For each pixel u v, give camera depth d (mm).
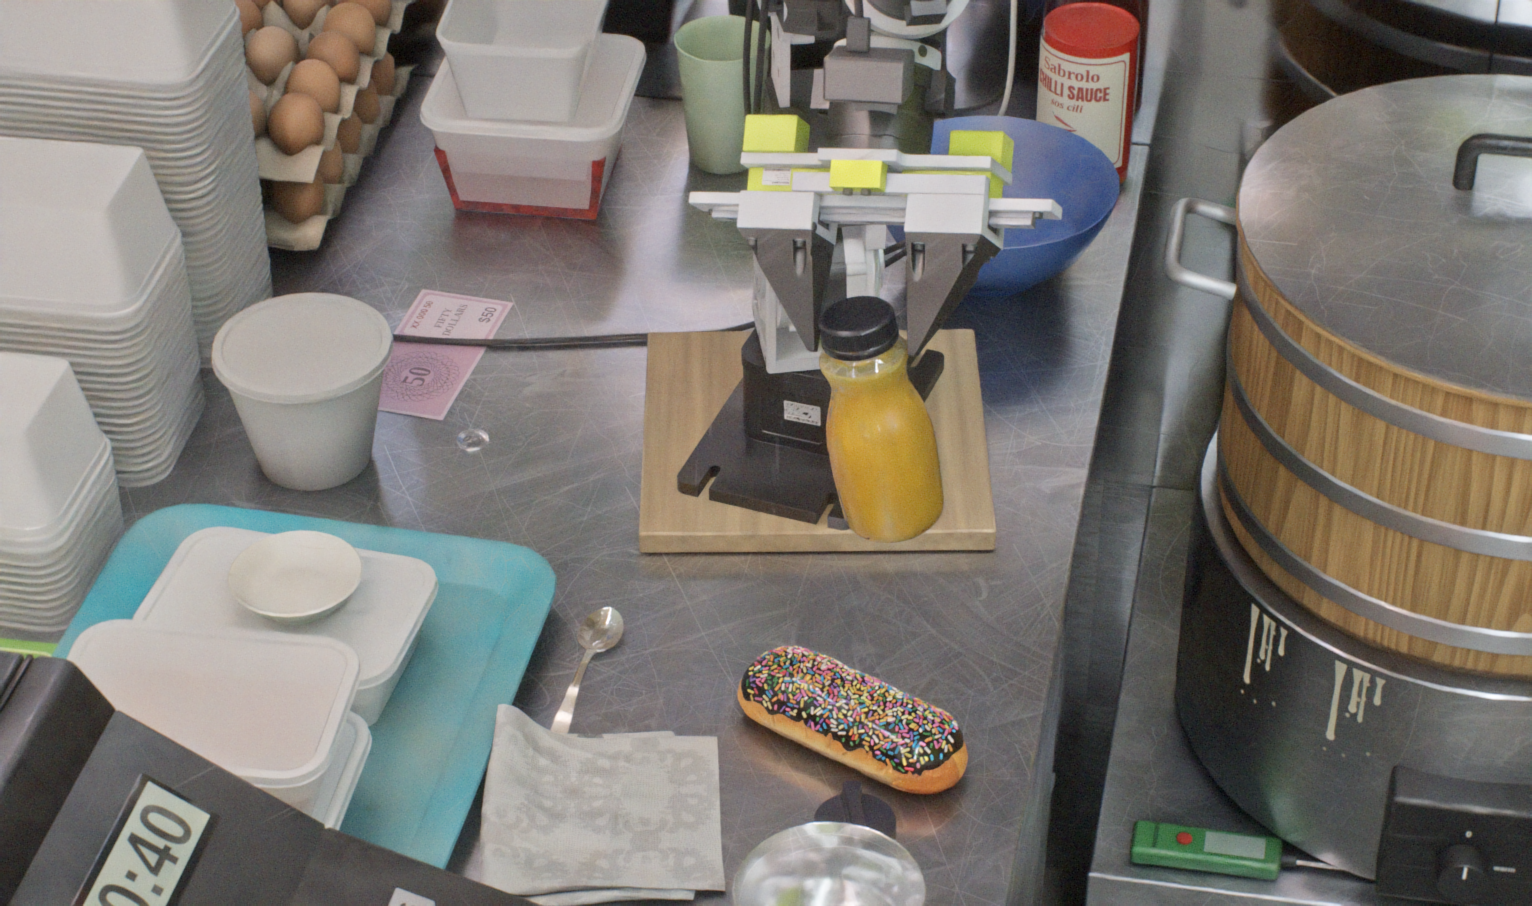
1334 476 2053
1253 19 2338
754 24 2371
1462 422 1960
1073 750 2848
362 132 2406
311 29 2414
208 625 1853
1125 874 2239
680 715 1869
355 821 1783
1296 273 2039
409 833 1774
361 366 2013
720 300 2246
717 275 2274
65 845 1447
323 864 1519
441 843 1744
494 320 2226
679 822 1785
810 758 1836
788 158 1577
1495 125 2161
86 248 1963
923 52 1564
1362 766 2146
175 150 2075
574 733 1856
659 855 1762
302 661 1742
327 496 2055
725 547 1996
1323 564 2099
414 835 1772
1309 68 2353
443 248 2309
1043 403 2135
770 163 1580
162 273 2037
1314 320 2003
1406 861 2132
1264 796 2236
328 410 2004
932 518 1615
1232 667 2217
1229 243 2465
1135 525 2673
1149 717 2382
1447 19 2301
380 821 1783
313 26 2411
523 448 2098
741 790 1813
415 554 1973
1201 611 2258
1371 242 2042
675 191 2373
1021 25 2385
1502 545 2003
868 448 1581
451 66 2253
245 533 1924
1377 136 2153
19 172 1995
